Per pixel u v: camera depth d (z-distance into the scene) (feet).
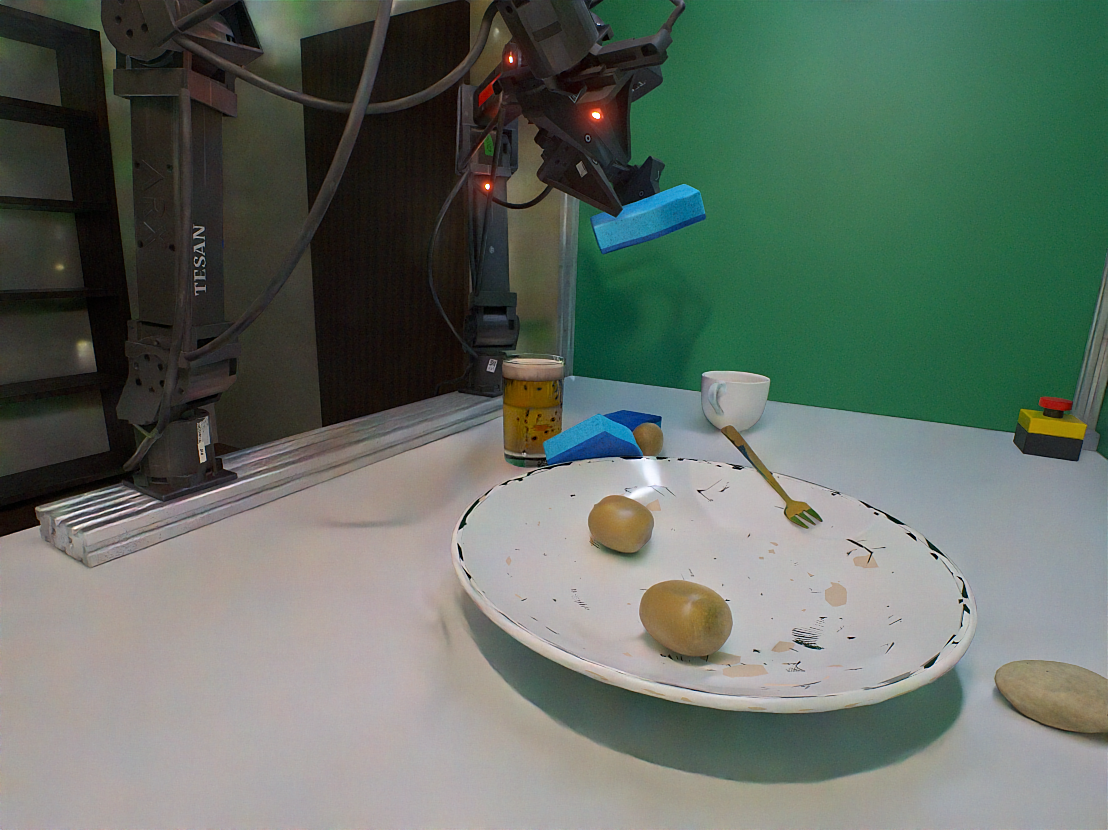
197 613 1.247
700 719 1.001
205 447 1.683
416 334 8.237
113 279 8.454
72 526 1.408
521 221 7.258
